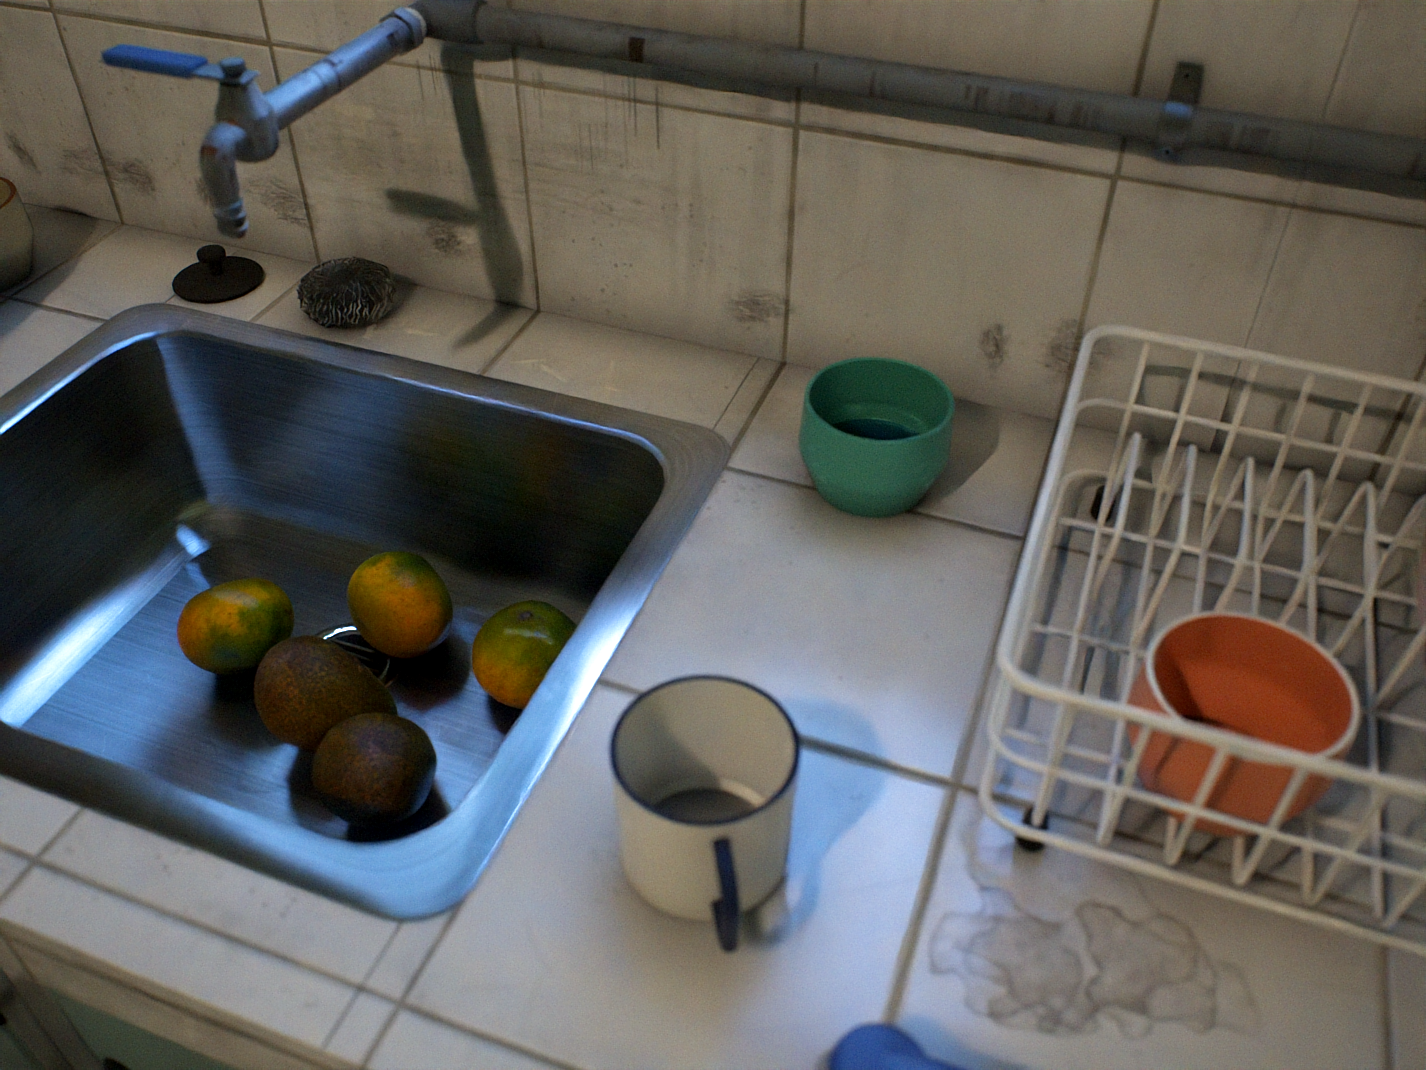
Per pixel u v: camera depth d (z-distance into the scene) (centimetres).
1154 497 79.5
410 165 91.9
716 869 51.0
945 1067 47.6
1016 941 55.8
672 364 90.7
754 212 84.1
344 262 100.3
